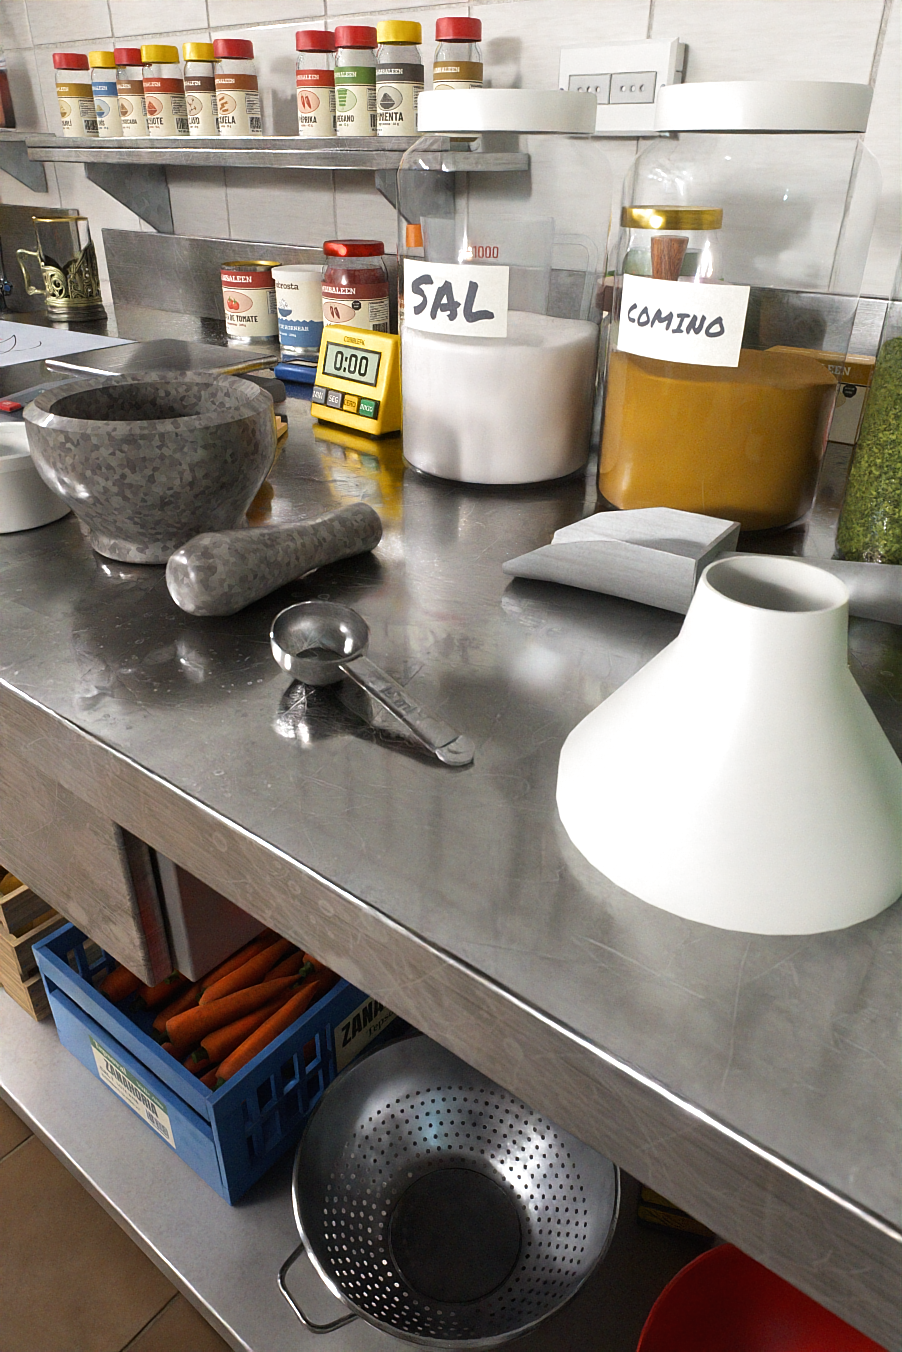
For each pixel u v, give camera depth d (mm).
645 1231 872
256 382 781
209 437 455
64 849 455
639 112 810
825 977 251
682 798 269
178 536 488
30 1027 1067
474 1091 927
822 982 249
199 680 389
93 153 1111
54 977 958
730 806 264
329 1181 841
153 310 1295
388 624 437
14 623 434
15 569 490
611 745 294
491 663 404
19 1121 1179
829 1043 232
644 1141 232
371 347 711
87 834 428
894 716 369
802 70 743
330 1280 711
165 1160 928
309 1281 830
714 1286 749
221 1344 961
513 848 296
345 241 971
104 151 1098
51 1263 1029
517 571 471
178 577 421
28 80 1356
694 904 266
